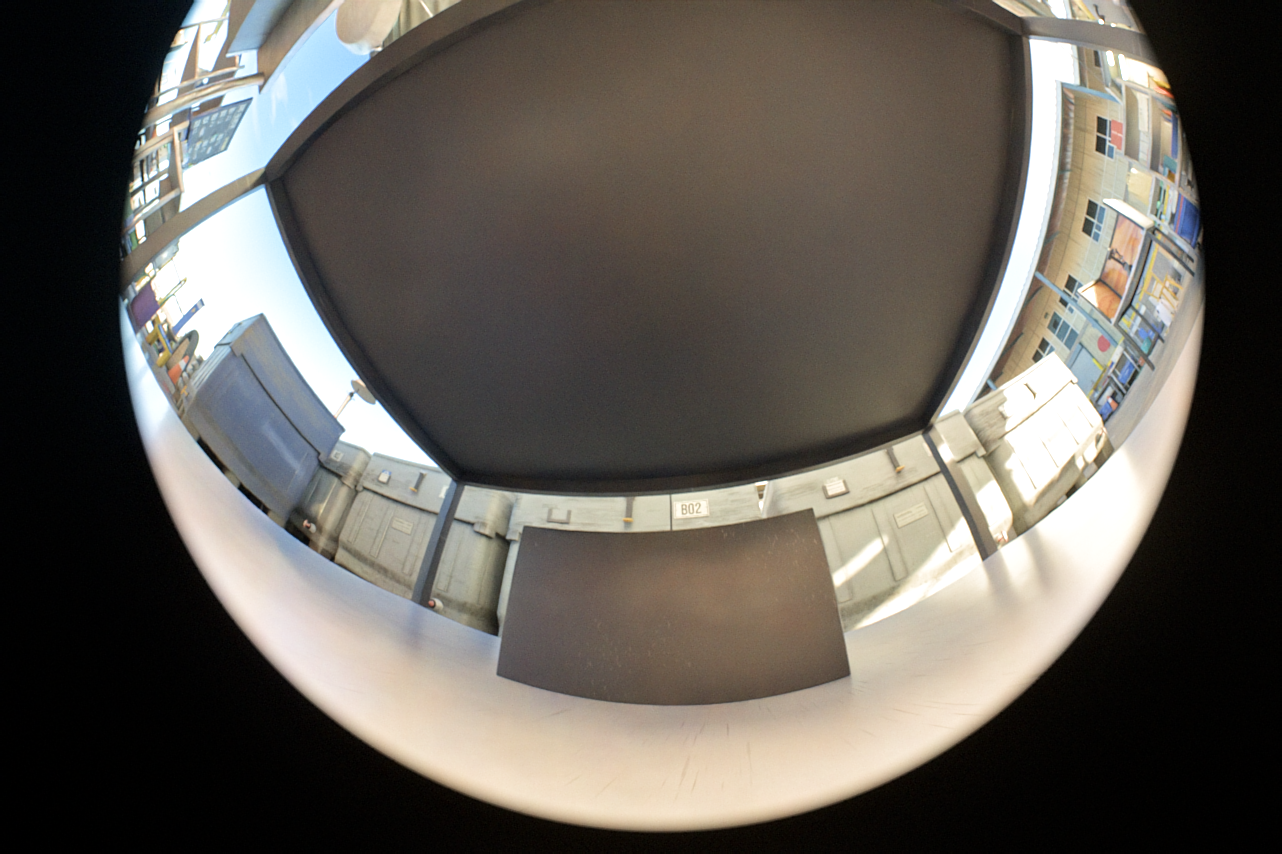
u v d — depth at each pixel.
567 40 0.360
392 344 0.643
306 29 0.248
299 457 0.995
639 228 0.507
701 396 0.708
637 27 0.355
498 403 0.733
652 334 0.614
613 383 0.683
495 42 0.351
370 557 0.906
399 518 1.201
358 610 0.130
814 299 0.579
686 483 0.887
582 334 0.614
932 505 0.978
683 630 0.213
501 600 0.915
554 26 0.348
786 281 0.558
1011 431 1.064
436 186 0.457
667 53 0.375
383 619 0.158
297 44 0.263
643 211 0.493
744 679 0.148
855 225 0.502
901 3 0.297
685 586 0.261
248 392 0.729
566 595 0.257
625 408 0.728
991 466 1.038
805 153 0.444
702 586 0.258
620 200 0.484
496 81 0.382
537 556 0.303
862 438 0.863
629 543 0.318
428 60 0.348
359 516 1.125
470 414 0.768
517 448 0.845
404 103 0.378
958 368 0.664
